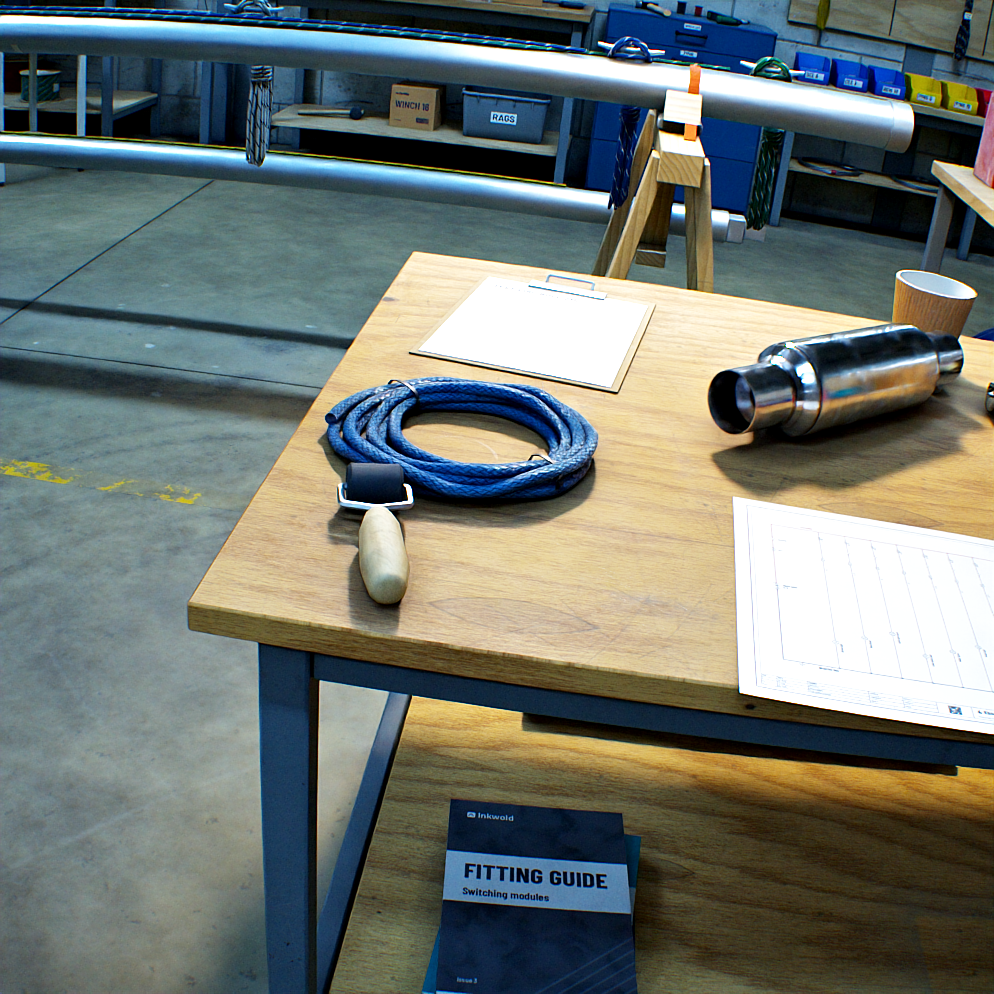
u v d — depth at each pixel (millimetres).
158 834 1622
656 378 1257
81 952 1404
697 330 1419
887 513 1030
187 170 3149
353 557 864
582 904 1246
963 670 811
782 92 2477
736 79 2491
